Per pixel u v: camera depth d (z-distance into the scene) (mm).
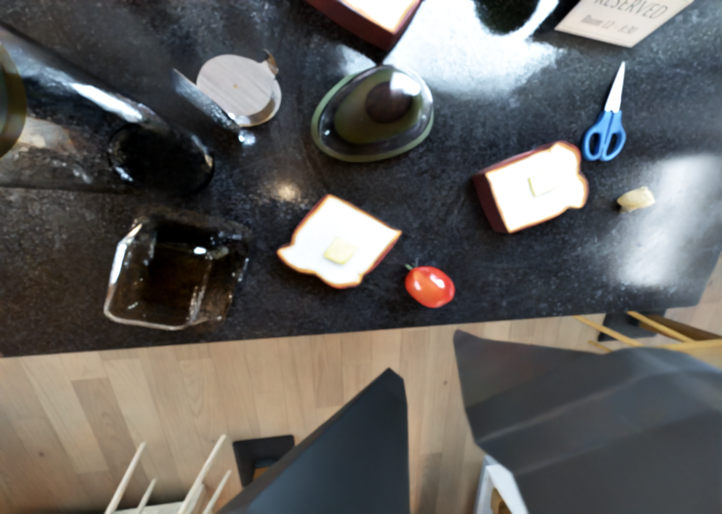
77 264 262
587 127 290
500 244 321
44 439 1153
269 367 1195
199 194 258
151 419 1196
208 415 1231
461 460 1582
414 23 238
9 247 250
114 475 1265
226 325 305
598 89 279
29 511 1263
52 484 1232
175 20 215
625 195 308
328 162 265
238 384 1201
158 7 211
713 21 273
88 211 249
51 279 264
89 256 262
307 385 1255
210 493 1387
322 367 1235
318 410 1312
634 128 298
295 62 235
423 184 285
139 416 1182
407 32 240
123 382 1119
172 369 1132
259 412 1266
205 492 1367
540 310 361
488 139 279
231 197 263
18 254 253
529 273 340
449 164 282
